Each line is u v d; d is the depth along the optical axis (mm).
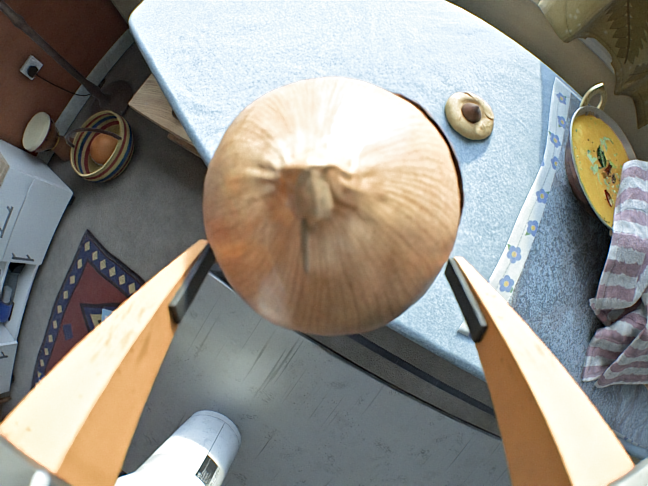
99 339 52
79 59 1037
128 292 1111
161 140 1194
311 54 272
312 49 273
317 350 417
